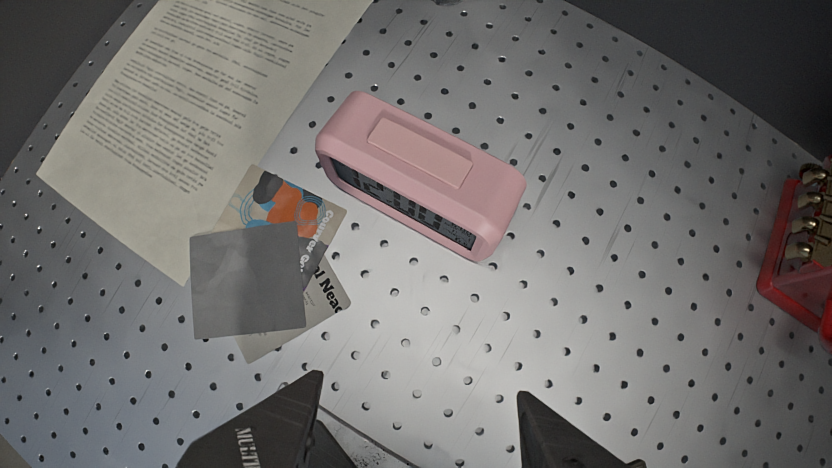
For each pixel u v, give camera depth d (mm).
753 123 361
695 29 332
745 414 301
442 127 369
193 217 359
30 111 377
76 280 350
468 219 274
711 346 317
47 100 390
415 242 347
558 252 340
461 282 338
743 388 306
